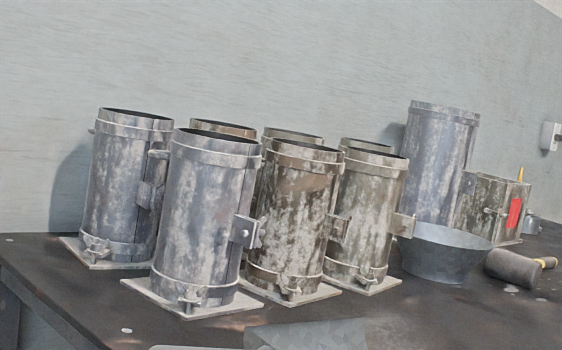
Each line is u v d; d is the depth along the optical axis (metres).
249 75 1.188
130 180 0.860
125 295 0.767
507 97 1.923
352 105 1.413
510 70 1.902
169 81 1.069
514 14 1.852
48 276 0.775
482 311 0.980
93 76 0.969
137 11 0.996
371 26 1.401
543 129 2.155
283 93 1.259
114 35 0.978
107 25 0.966
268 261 0.878
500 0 1.776
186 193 0.750
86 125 0.979
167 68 1.060
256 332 0.635
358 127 1.444
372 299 0.945
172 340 0.664
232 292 0.791
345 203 0.992
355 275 0.986
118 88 1.004
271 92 1.236
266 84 1.223
